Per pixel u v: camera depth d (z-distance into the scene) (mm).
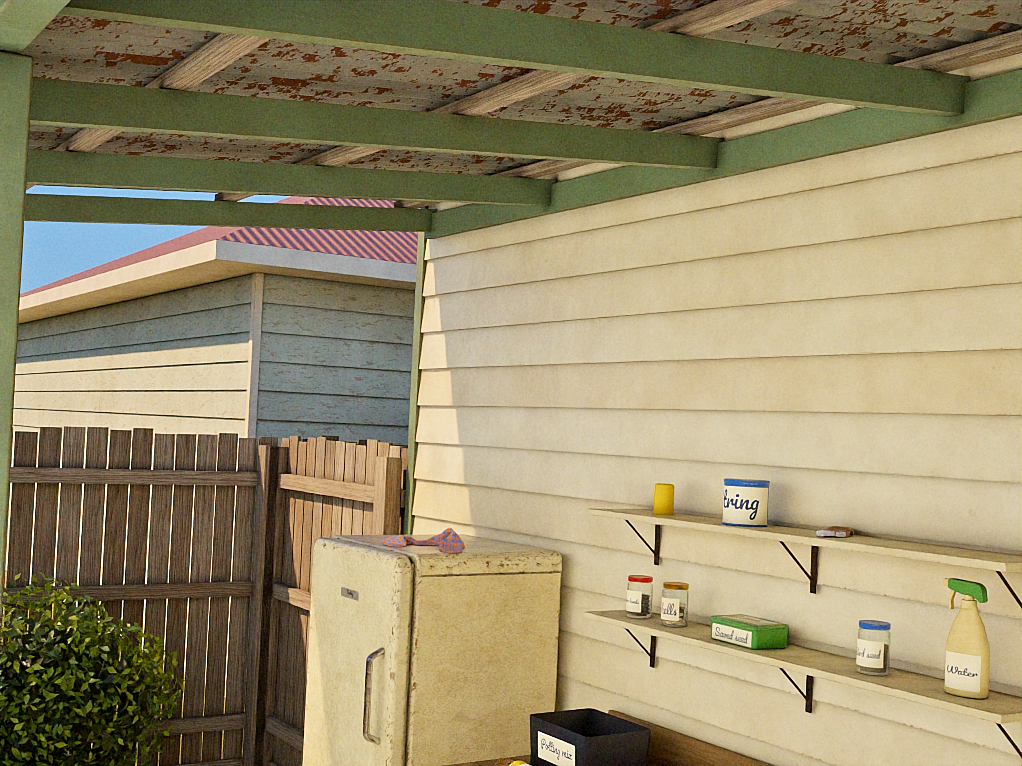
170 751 6089
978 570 2870
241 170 3739
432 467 5017
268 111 2887
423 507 5057
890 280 3123
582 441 4174
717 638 3329
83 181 3487
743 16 2348
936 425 2993
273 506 6252
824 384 3293
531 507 4416
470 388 4806
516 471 4504
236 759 6247
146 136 3528
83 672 5088
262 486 6237
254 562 6271
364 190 3961
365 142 3022
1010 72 2830
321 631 4229
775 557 3404
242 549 6291
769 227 3495
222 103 2827
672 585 3531
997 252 2873
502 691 4003
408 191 4047
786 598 3367
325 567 4231
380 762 3823
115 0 1857
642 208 3973
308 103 2941
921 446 3021
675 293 3817
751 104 3353
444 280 5019
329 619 4182
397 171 4025
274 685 6254
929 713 2956
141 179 3576
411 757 3824
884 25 2624
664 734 3701
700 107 3441
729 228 3634
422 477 5072
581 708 4101
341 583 4120
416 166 4257
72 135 3486
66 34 2452
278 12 1998
